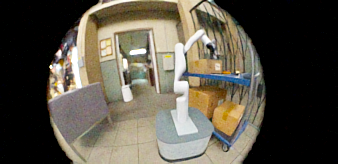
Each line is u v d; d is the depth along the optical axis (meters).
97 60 1.715
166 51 2.159
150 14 1.692
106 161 0.518
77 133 0.465
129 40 3.991
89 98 0.668
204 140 0.438
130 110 1.591
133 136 0.885
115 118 1.324
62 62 2.105
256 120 0.533
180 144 0.440
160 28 1.907
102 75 1.978
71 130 0.409
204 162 0.444
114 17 1.496
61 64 2.075
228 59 2.399
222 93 0.727
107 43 1.734
